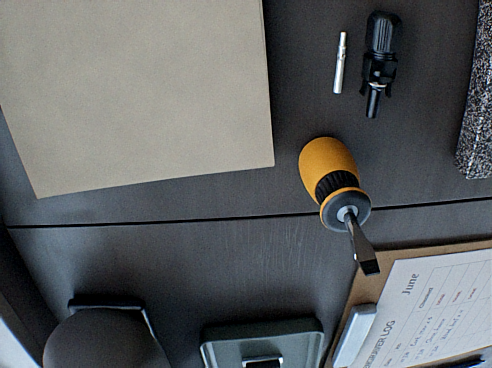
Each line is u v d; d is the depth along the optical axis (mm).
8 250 282
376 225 264
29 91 175
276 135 218
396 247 279
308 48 190
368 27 176
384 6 177
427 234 275
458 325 361
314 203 248
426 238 278
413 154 232
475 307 344
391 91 206
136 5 158
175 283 282
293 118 212
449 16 180
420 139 226
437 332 361
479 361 438
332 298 308
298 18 180
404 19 182
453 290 317
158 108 189
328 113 212
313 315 319
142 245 257
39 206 232
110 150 200
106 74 176
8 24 152
